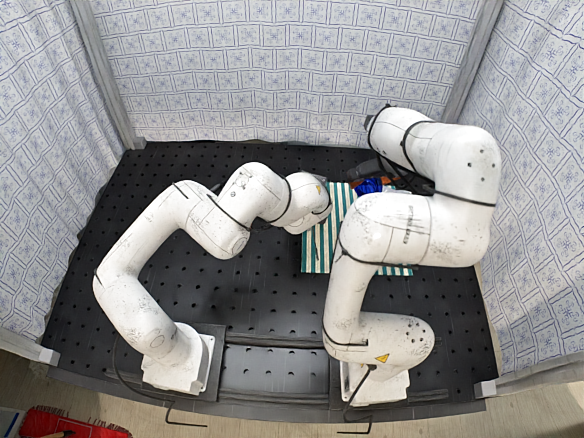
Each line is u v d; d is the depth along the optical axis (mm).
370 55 856
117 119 1027
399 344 410
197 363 582
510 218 688
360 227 322
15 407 1214
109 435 1163
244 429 1251
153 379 557
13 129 584
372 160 621
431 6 705
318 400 608
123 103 1032
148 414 1268
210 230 463
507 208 694
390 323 427
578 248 448
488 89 746
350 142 1131
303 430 1249
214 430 1242
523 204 637
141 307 444
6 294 585
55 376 626
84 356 665
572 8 453
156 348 455
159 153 1121
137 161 1097
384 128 421
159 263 837
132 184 1024
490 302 728
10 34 541
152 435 1206
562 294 486
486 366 645
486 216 296
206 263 839
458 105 899
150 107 1039
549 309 517
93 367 650
